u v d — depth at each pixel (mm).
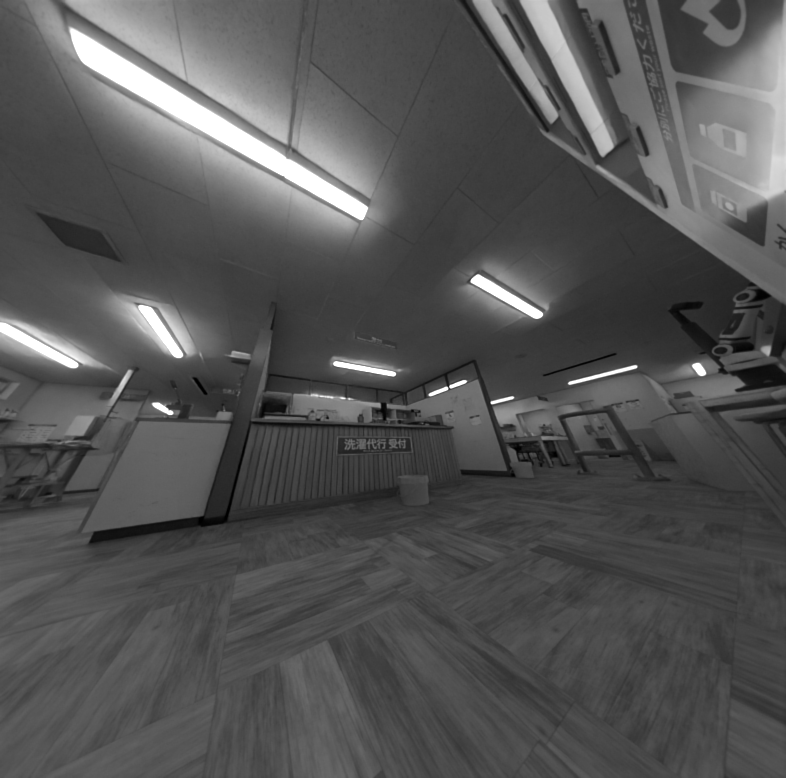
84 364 3371
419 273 1978
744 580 552
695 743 259
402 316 2578
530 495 1688
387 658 386
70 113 1000
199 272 1858
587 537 859
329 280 2007
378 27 834
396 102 1014
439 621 466
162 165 1188
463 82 968
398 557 767
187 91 948
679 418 1778
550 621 451
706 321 3005
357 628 457
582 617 458
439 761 254
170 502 1263
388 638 429
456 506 1455
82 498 2824
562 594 532
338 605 532
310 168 1216
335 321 2611
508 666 362
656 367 4738
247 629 469
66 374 3688
